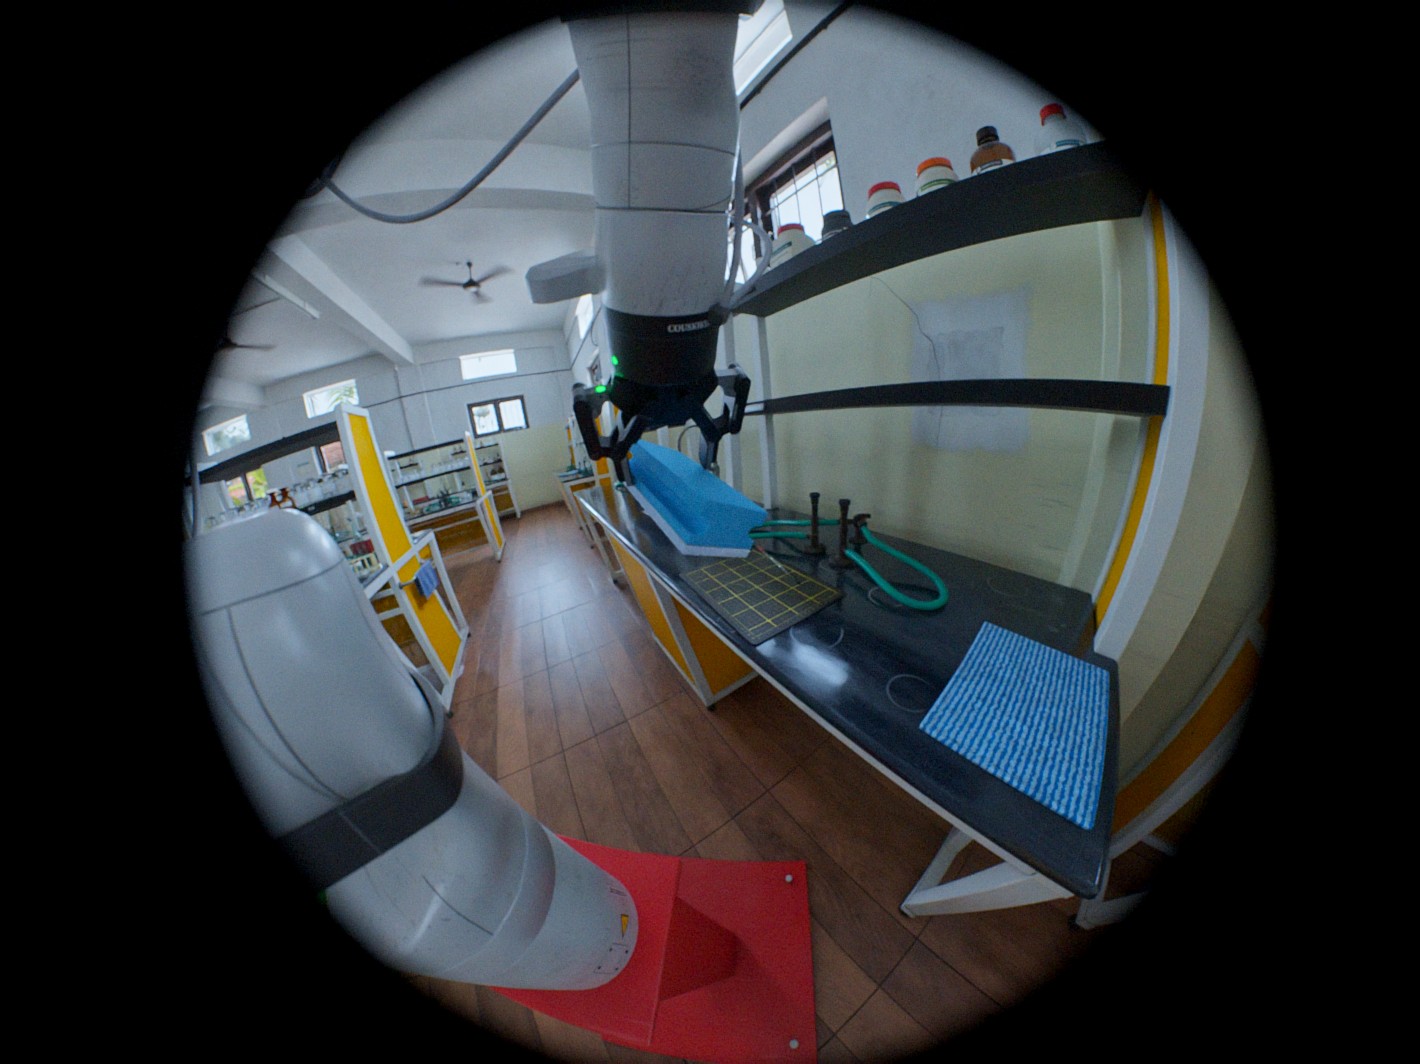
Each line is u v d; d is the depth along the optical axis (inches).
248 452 20.76
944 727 10.22
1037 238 15.35
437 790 2.11
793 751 38.62
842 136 23.06
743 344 53.37
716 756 39.13
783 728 42.54
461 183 40.42
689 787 34.81
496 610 82.33
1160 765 12.46
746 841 27.70
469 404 177.32
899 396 18.93
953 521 32.87
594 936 3.82
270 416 87.07
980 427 27.12
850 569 24.42
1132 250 7.38
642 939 5.16
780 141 30.15
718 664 45.28
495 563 121.44
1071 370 18.03
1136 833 10.78
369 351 116.37
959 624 16.07
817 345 40.81
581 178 56.48
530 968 2.39
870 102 18.16
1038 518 24.51
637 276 4.54
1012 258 17.97
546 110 2.83
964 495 30.89
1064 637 12.78
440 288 95.63
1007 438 25.11
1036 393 11.97
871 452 39.81
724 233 4.54
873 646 15.80
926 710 11.35
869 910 18.80
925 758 9.35
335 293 55.35
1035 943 10.43
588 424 7.81
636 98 2.13
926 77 12.57
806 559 27.08
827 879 22.58
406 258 67.04
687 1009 11.91
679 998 12.79
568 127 43.28
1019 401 12.92
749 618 19.57
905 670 13.76
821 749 38.24
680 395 8.07
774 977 14.31
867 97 17.95
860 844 25.42
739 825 29.61
